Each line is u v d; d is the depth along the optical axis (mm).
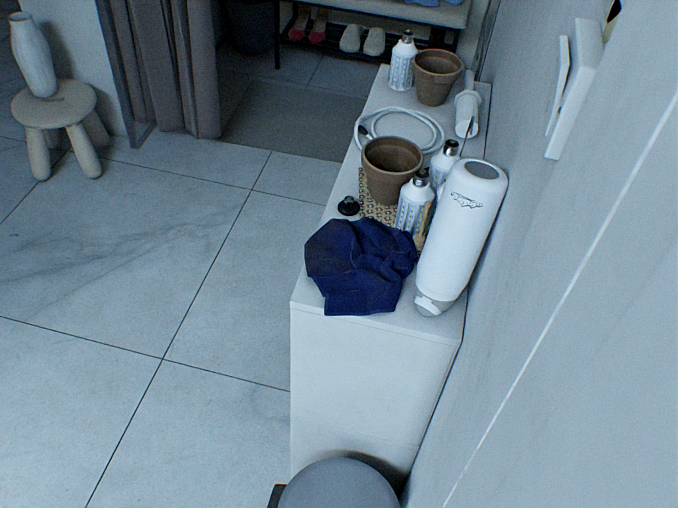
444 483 496
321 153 2459
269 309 1904
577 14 574
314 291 951
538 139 643
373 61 3011
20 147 2364
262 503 1489
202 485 1508
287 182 2329
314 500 1128
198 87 2106
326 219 1065
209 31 1964
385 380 1040
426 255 870
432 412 1087
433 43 2749
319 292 950
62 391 1656
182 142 2455
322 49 2783
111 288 1916
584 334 229
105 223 2111
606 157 247
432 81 1260
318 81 2846
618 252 211
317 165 2413
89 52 2164
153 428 1603
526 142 721
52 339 1769
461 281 871
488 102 1366
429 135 1261
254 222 2166
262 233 2131
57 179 2250
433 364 968
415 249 1001
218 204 2217
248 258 2045
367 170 1032
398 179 1017
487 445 363
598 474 182
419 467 1128
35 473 1495
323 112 2661
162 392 1678
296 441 1319
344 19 2995
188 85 2083
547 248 318
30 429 1573
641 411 162
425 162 1197
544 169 574
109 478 1502
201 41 1973
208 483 1513
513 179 761
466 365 810
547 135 482
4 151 2341
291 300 935
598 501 177
